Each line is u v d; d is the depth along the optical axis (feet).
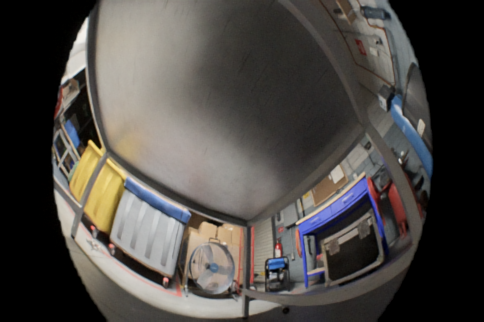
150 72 0.842
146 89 0.949
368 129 0.867
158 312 0.730
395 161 0.437
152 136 1.365
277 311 1.647
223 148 1.457
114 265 0.993
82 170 1.245
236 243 5.644
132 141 1.429
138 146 1.495
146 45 0.656
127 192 2.608
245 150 1.461
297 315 1.186
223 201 2.309
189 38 0.713
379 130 3.074
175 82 0.952
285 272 3.910
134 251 1.918
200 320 1.075
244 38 0.740
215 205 2.458
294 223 6.873
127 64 0.705
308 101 1.022
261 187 1.938
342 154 1.229
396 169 0.412
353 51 3.107
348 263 1.397
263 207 2.412
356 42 2.394
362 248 1.249
